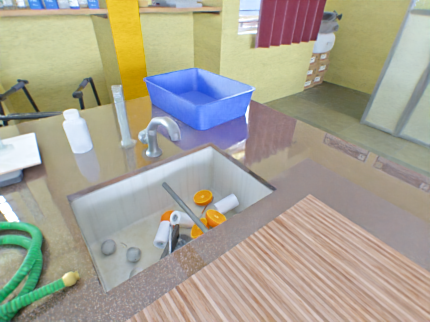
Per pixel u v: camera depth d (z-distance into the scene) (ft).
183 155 2.578
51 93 7.606
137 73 7.198
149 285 1.396
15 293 1.340
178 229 2.415
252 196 2.469
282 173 2.291
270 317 1.270
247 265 1.511
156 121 2.062
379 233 1.741
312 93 12.942
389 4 11.208
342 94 12.959
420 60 7.915
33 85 7.225
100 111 3.336
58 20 6.858
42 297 1.273
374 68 12.568
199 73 3.914
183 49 9.656
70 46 7.322
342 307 1.319
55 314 1.259
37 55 6.945
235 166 2.533
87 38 7.491
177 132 1.952
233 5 8.072
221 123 3.099
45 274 1.432
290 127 3.074
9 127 2.904
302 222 1.804
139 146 2.618
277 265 1.515
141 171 2.335
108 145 2.621
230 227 1.755
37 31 6.696
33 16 6.500
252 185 2.408
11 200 1.918
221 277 1.443
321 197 2.035
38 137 2.727
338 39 13.468
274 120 3.228
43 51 6.985
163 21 8.651
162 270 1.473
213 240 1.661
